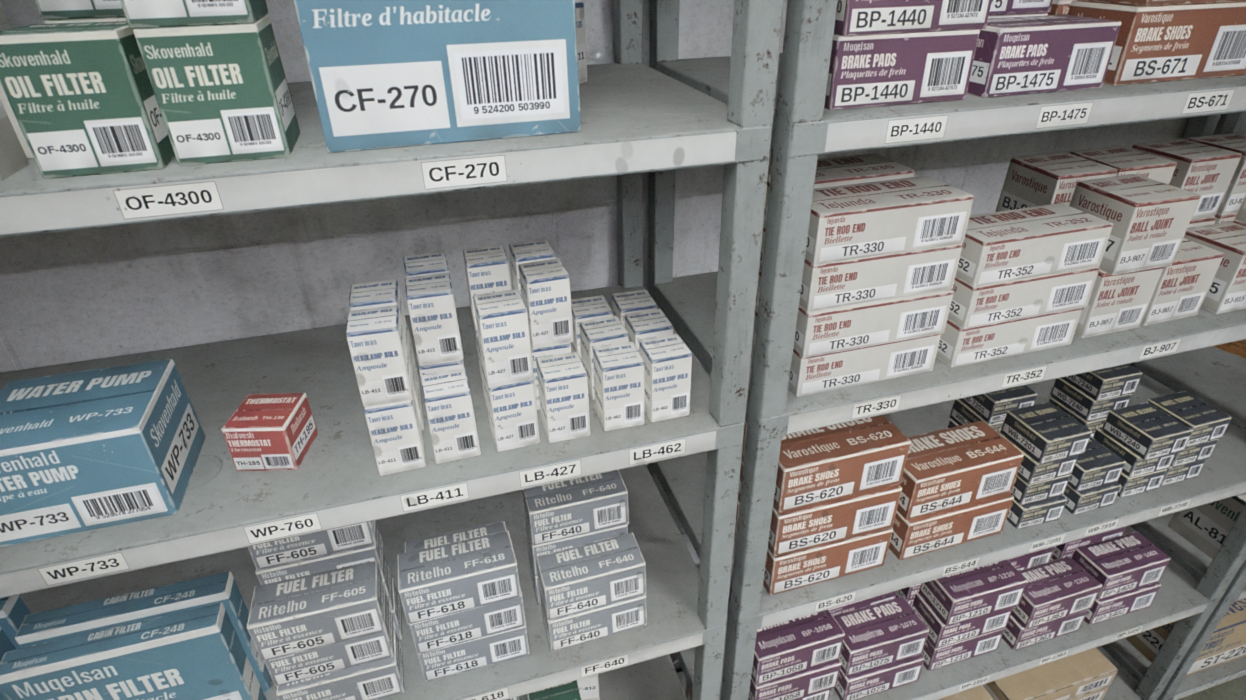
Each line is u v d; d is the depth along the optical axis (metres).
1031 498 1.198
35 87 0.522
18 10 0.820
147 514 0.727
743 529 0.985
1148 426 1.231
